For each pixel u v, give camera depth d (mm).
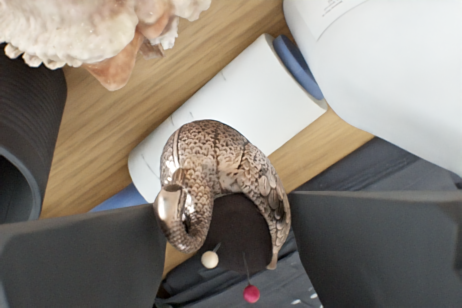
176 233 102
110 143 304
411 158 295
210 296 351
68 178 318
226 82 249
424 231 61
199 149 121
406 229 66
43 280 65
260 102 239
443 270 57
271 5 258
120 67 212
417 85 162
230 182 122
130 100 285
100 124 294
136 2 199
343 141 325
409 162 296
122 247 95
